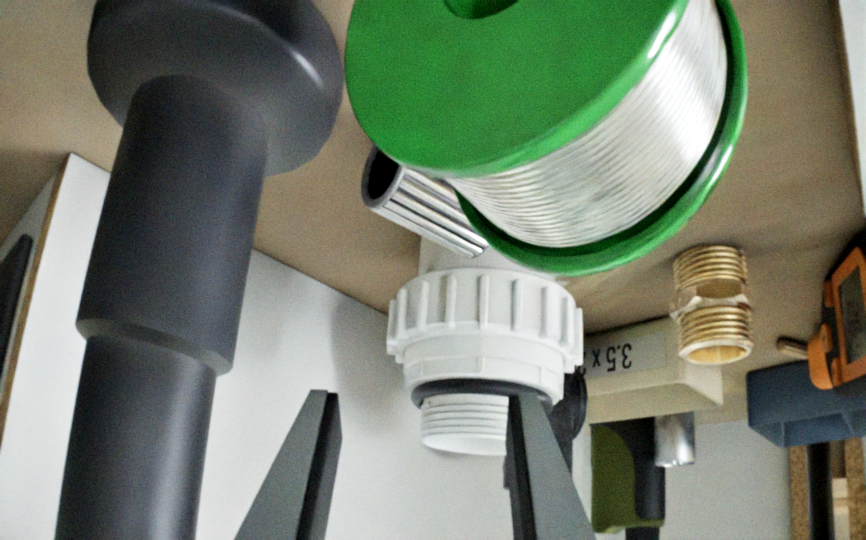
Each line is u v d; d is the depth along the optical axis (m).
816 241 0.222
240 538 0.083
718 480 0.580
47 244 0.200
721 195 0.202
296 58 0.137
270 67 0.137
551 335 0.210
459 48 0.084
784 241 0.225
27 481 0.179
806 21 0.128
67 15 0.148
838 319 0.224
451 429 0.209
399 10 0.096
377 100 0.092
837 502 1.603
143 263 0.119
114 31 0.129
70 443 0.113
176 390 0.119
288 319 0.288
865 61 0.111
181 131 0.130
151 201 0.124
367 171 0.190
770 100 0.155
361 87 0.096
